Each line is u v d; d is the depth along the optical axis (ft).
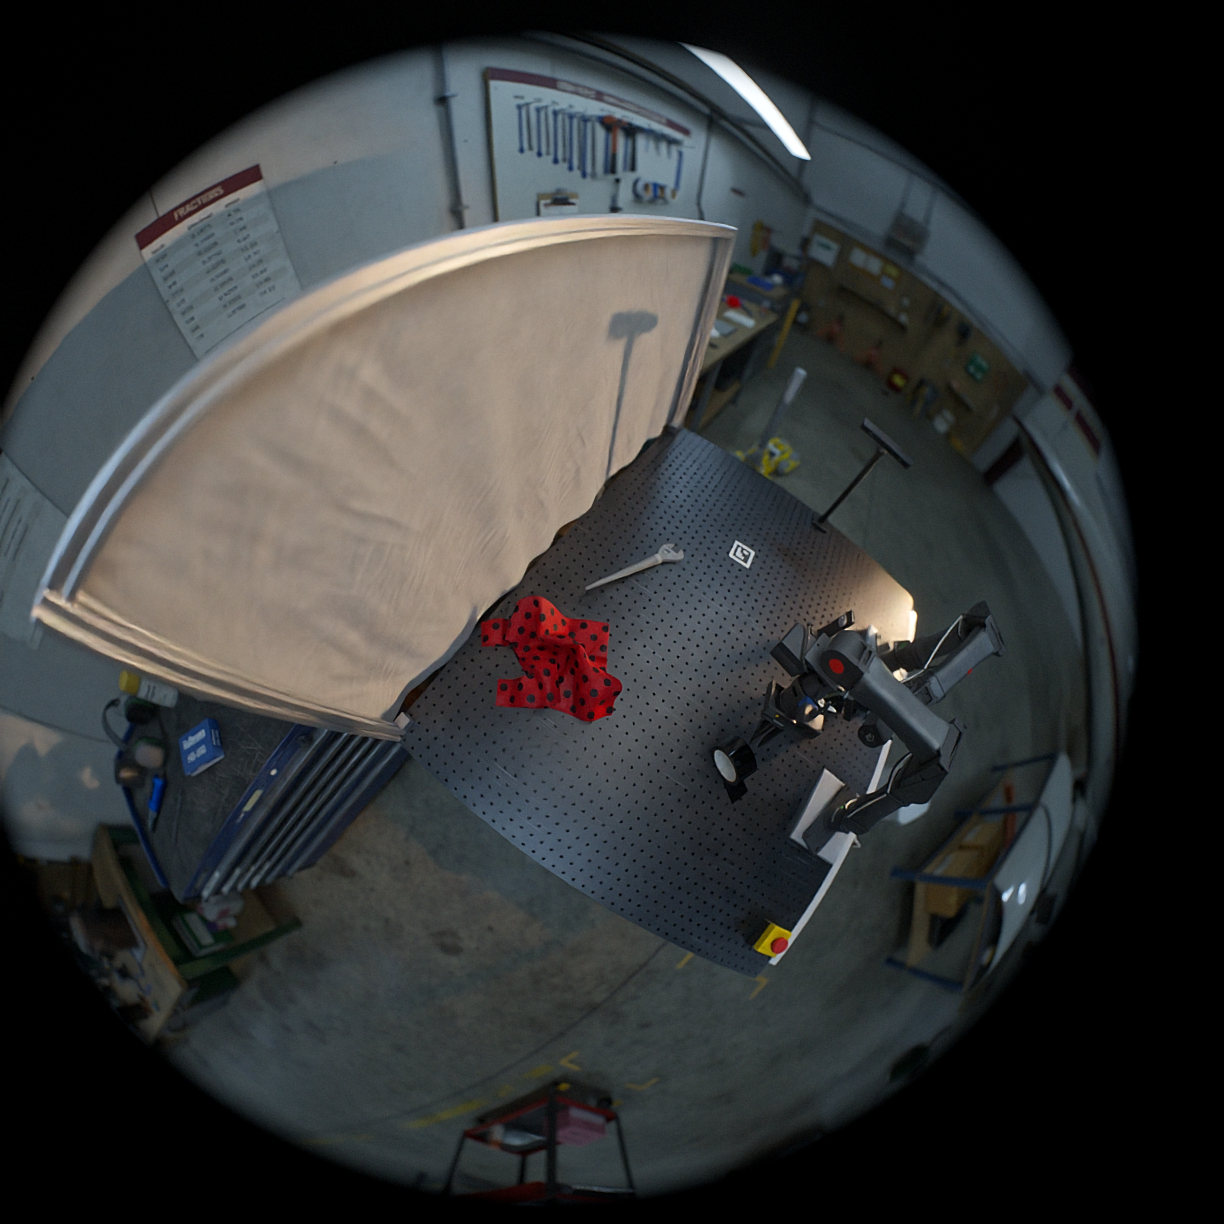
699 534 2.876
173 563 0.594
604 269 1.130
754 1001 2.936
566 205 2.298
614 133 1.374
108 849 1.262
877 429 1.823
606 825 2.049
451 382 1.068
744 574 2.729
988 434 7.063
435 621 2.018
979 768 3.931
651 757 2.214
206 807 1.712
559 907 3.982
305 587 1.109
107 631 0.373
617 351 1.757
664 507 2.984
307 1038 2.285
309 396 0.684
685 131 1.506
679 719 2.305
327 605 1.260
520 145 1.306
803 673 1.623
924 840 3.635
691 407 6.742
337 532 1.079
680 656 2.475
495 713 2.341
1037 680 4.408
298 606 1.128
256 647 1.017
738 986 3.146
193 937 2.017
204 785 1.782
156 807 1.552
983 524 7.102
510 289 0.941
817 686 1.491
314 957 3.300
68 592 0.244
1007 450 6.269
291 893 3.779
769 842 1.924
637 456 5.932
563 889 4.095
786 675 2.394
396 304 0.698
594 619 2.590
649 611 2.609
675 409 3.286
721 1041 2.597
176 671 0.627
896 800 1.130
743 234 5.106
